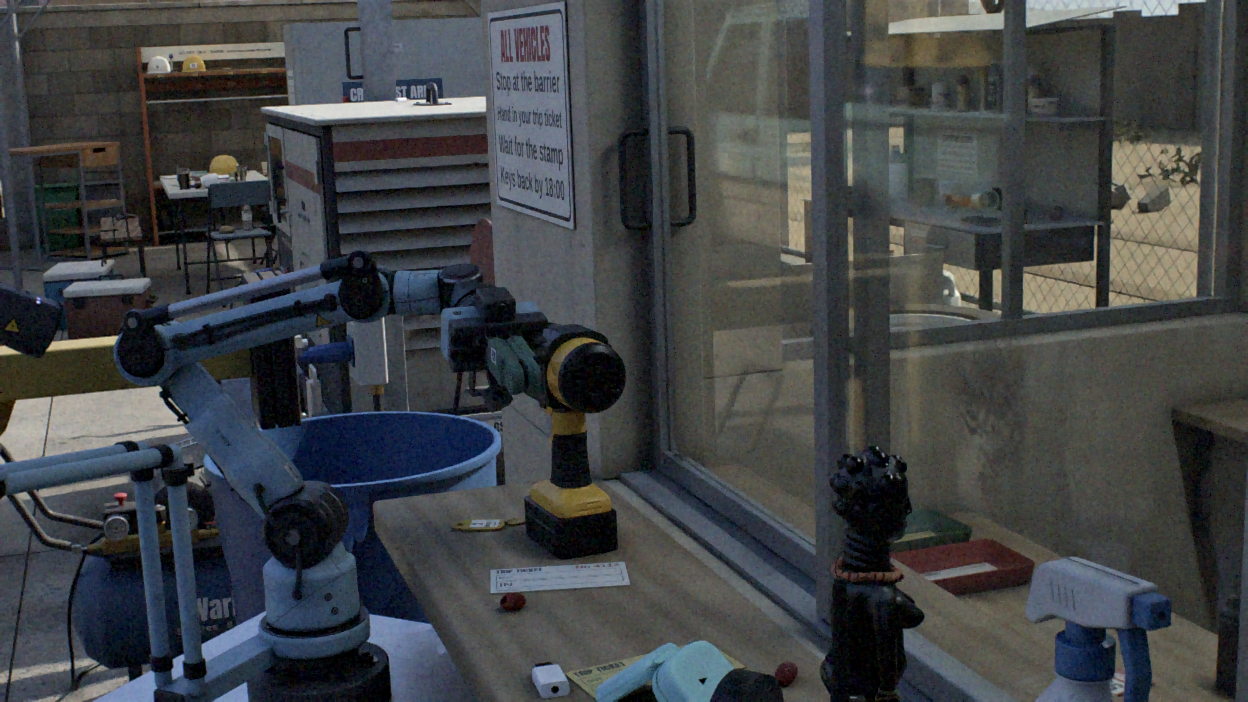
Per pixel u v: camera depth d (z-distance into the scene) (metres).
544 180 2.132
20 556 5.033
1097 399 2.738
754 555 1.676
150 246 13.785
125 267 12.375
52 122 13.785
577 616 1.538
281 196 5.991
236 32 14.167
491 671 1.408
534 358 1.421
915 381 2.609
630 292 1.985
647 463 2.035
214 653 1.841
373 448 3.506
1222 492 2.869
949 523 2.535
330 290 1.579
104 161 12.948
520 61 2.194
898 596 1.075
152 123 14.062
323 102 8.858
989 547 2.415
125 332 1.581
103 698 1.718
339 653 1.628
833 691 1.030
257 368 2.848
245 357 2.883
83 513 5.503
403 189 4.604
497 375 1.425
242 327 1.585
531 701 1.339
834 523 1.440
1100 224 5.937
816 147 1.385
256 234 10.228
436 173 4.614
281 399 2.872
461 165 4.649
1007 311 2.740
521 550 1.750
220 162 11.982
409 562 1.737
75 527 5.336
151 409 7.155
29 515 3.518
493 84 2.358
